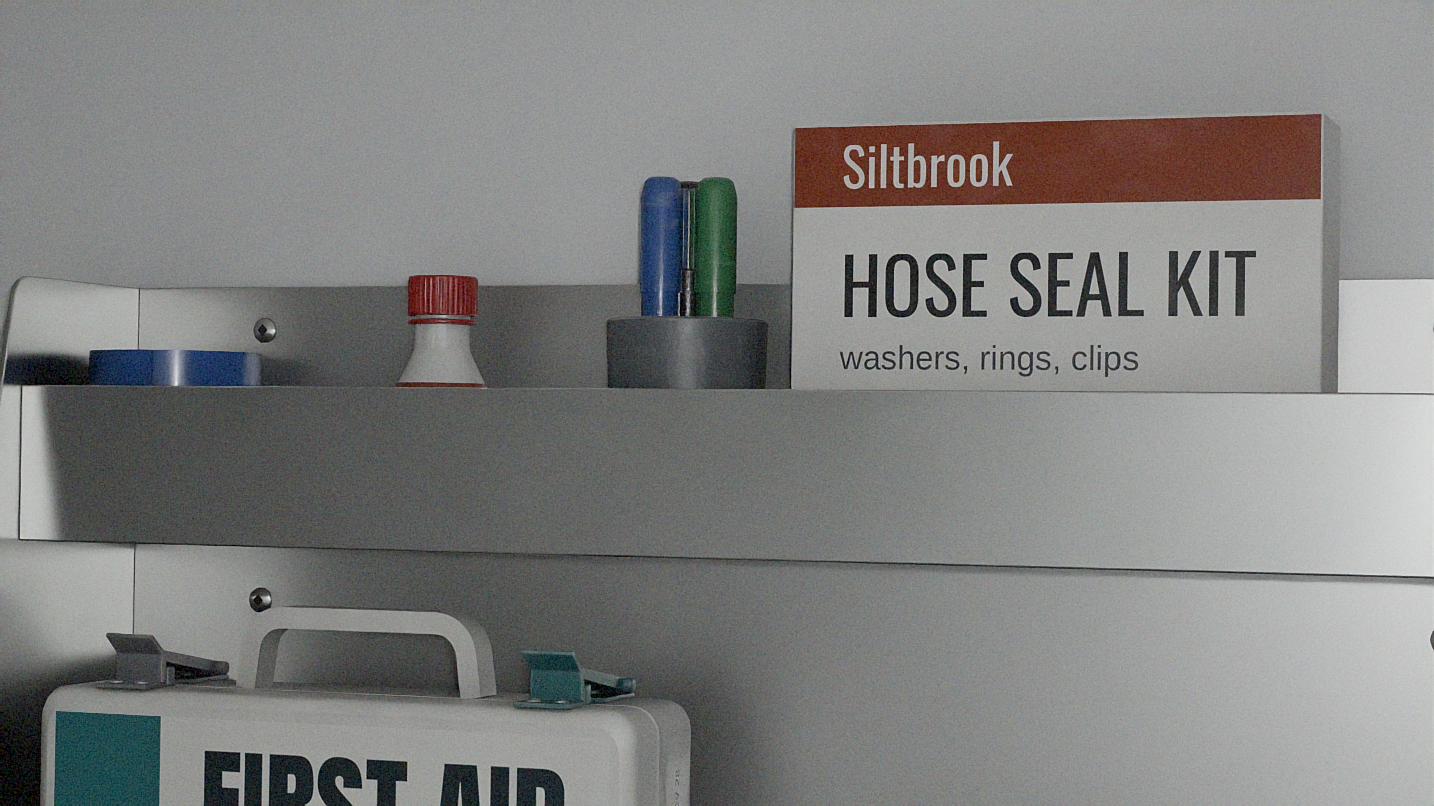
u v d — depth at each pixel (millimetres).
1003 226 1149
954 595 1213
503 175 1291
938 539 1116
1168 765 1180
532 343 1280
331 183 1320
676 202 1195
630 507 1159
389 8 1312
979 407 1111
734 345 1180
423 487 1190
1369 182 1162
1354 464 1063
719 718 1247
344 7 1320
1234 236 1118
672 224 1194
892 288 1164
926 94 1225
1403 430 1057
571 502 1168
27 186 1375
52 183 1370
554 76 1283
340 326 1313
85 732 1202
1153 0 1193
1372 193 1161
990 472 1109
